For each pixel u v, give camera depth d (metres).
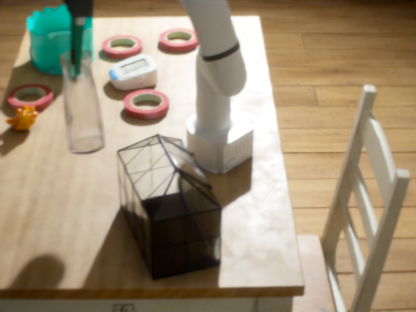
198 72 1.883
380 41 4.168
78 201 1.861
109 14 4.404
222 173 1.947
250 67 2.361
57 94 2.238
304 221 3.013
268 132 2.091
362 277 1.848
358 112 2.003
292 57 4.019
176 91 2.251
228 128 1.956
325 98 3.710
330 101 3.690
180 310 1.704
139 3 4.517
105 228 1.786
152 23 2.588
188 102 2.206
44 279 1.655
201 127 1.949
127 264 1.694
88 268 1.683
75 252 1.722
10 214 1.822
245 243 1.749
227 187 1.906
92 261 1.700
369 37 4.204
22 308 1.693
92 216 1.819
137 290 1.639
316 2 4.540
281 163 1.983
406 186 1.693
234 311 1.709
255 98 2.224
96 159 1.993
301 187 3.178
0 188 1.898
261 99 2.220
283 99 3.701
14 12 4.434
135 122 2.126
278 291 1.649
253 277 1.665
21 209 1.836
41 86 2.234
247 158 1.997
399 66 3.959
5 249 1.727
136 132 2.088
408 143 3.424
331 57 4.023
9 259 1.702
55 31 2.405
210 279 1.660
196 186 1.610
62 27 2.430
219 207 1.613
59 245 1.740
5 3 4.531
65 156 2.003
